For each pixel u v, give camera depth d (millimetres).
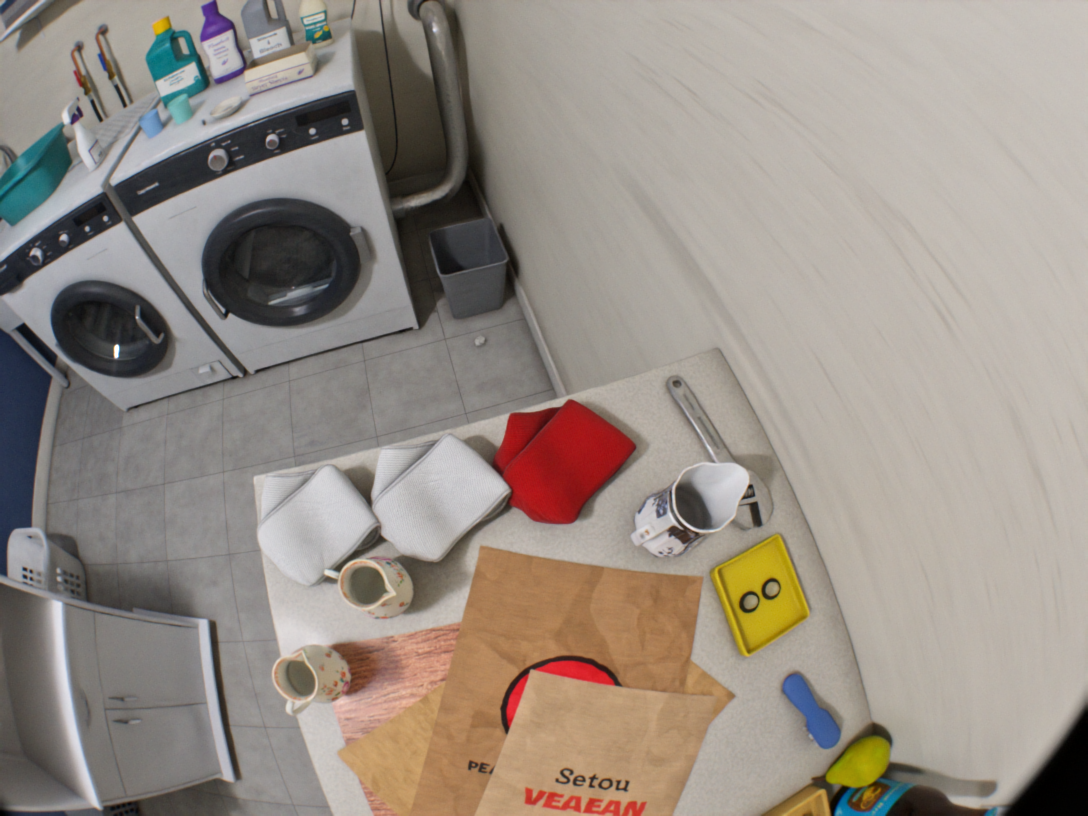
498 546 425
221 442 1427
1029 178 110
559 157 931
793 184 345
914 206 219
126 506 1252
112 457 1364
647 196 629
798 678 302
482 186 1914
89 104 1095
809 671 310
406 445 489
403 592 351
